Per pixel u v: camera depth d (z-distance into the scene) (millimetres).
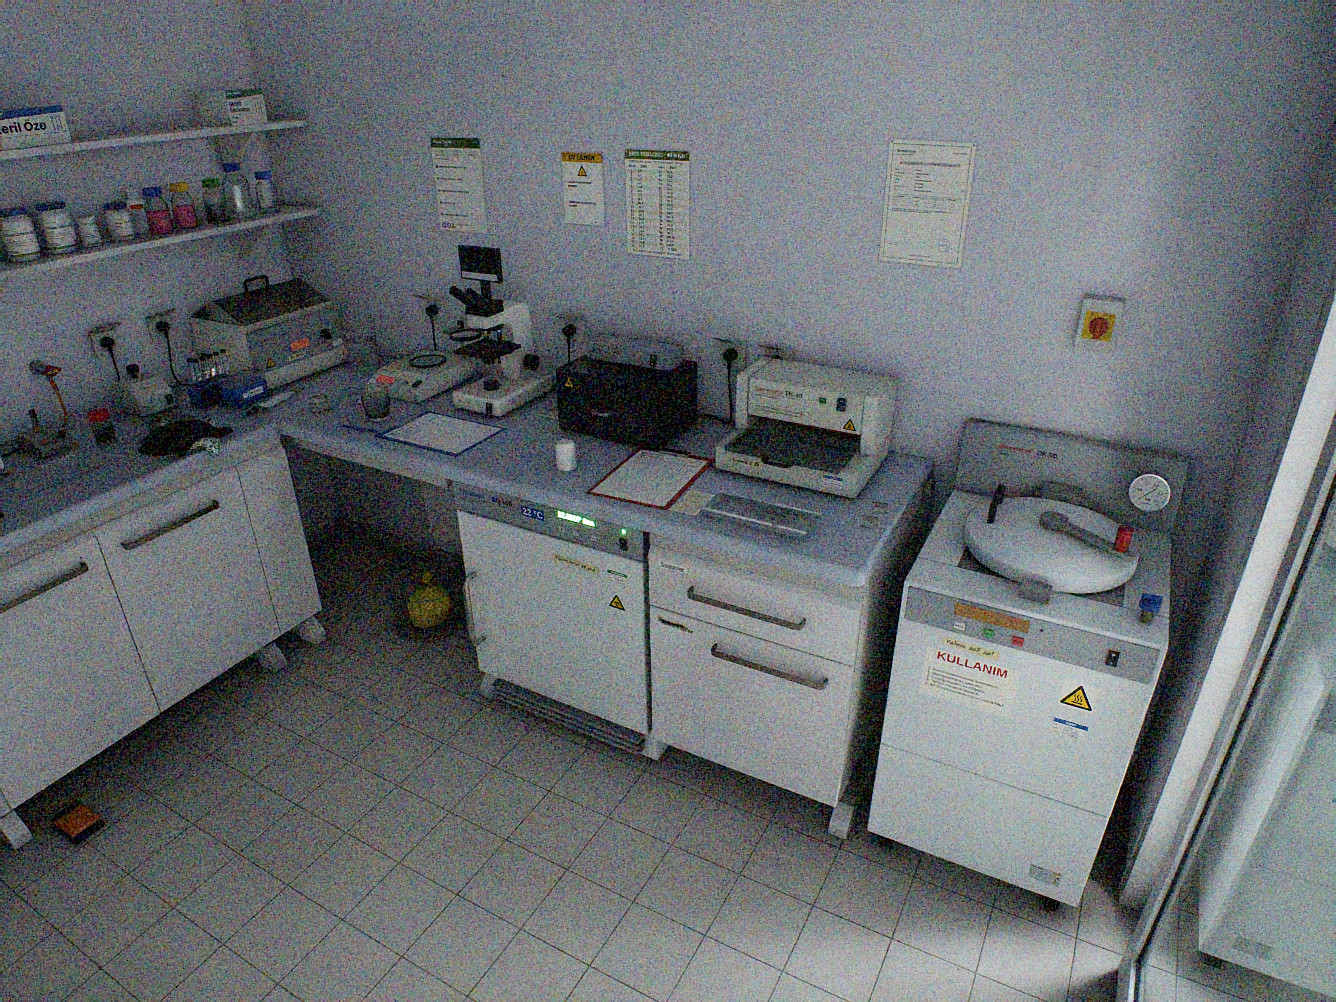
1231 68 1624
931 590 1783
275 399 2699
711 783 2431
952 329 2120
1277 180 1663
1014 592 1757
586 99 2348
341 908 2058
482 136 2565
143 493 2287
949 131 1935
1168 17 1641
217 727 2640
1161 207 1788
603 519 2072
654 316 2531
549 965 1926
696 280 2415
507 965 1925
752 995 1856
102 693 2285
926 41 1879
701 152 2250
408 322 3042
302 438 2543
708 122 2206
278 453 2653
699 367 2528
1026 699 1776
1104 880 2101
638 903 2075
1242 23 1585
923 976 1886
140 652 2365
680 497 2095
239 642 2667
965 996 1840
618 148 2363
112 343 2653
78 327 2590
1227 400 1875
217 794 2389
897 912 2039
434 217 2786
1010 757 1854
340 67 2721
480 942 1979
